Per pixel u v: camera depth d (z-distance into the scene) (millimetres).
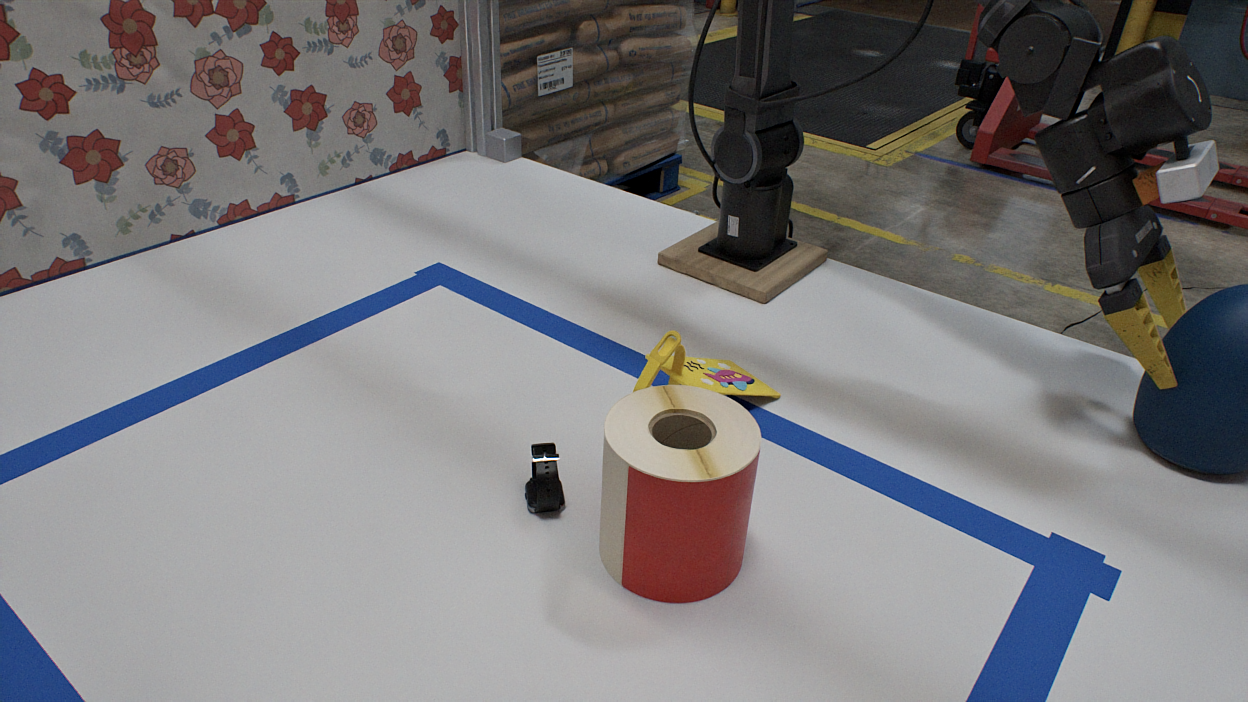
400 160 1199
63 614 537
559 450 692
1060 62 659
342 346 812
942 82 5113
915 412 756
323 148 1096
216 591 556
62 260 900
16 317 834
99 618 535
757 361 818
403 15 1120
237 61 970
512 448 692
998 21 680
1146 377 709
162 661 510
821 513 641
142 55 891
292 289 903
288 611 545
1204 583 597
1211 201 3395
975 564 603
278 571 572
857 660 529
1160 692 519
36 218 867
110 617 536
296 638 527
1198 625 565
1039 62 670
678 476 509
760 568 591
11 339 800
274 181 1058
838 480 674
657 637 538
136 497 628
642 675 514
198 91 948
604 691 504
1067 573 599
